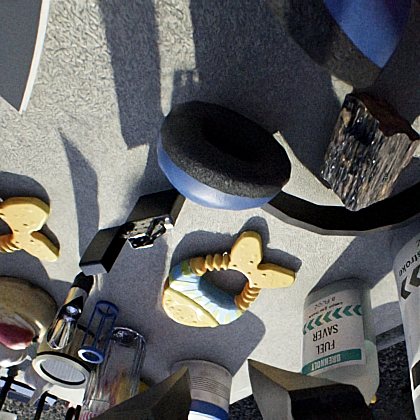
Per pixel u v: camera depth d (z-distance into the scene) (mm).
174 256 291
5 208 217
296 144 194
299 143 194
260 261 287
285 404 136
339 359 279
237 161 148
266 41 142
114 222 249
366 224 227
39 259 279
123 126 177
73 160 195
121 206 235
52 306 334
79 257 282
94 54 151
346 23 90
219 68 152
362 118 151
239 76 155
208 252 288
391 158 161
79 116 173
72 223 244
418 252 226
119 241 220
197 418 450
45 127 179
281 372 159
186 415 174
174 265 302
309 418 126
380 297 337
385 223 223
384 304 347
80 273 285
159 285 327
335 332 292
